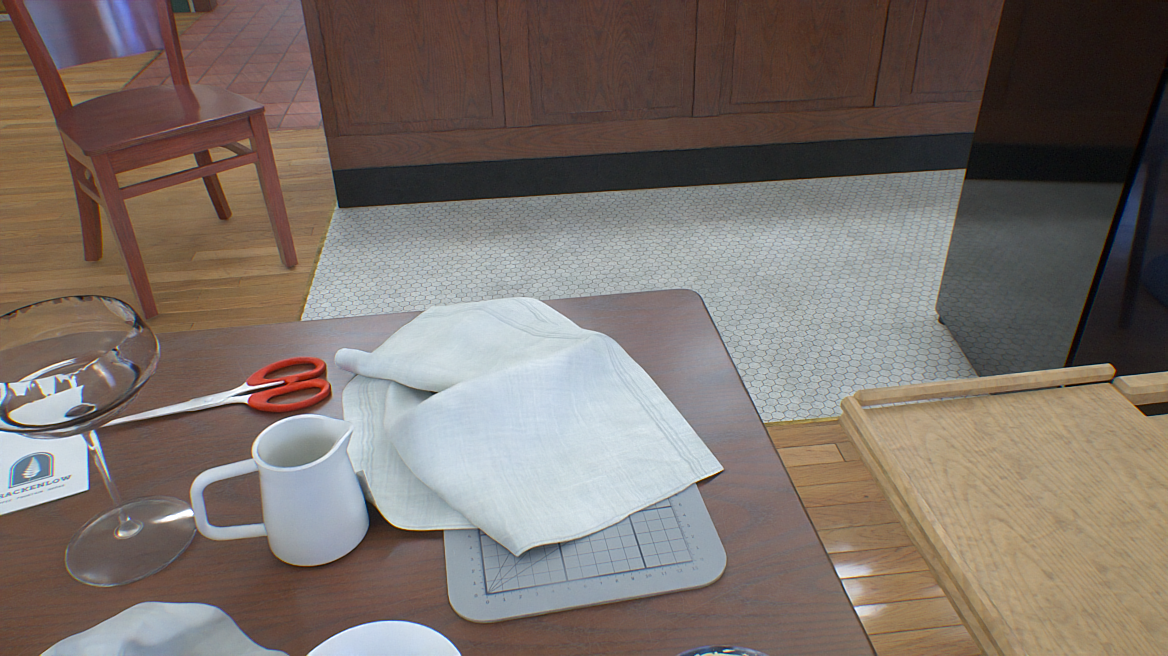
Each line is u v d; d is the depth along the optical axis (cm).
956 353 207.2
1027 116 171.9
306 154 322.0
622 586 54.4
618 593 54.0
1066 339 159.0
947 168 298.4
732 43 268.4
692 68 271.1
